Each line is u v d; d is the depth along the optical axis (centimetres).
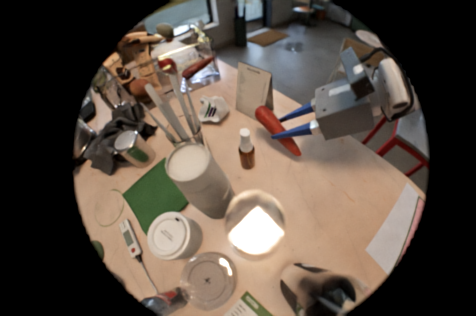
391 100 18.5
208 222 33.7
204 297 26.5
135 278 27.7
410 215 32.0
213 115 49.4
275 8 297.5
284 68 237.1
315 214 33.9
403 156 152.2
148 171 39.7
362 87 19.5
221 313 25.1
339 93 27.0
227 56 262.7
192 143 20.7
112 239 31.6
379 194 35.3
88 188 38.1
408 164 147.2
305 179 38.1
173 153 20.3
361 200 34.9
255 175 39.0
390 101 19.3
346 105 24.2
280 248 30.8
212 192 22.3
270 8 292.0
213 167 20.5
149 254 30.3
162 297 19.7
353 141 43.4
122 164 41.8
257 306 25.6
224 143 44.3
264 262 29.6
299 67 238.4
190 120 30.6
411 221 31.1
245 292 26.9
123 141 34.3
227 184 26.3
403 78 18.8
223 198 25.8
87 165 42.1
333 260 29.1
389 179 37.1
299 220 33.4
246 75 40.9
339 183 37.3
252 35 309.5
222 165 40.7
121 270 28.2
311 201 35.3
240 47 279.8
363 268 27.7
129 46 46.3
